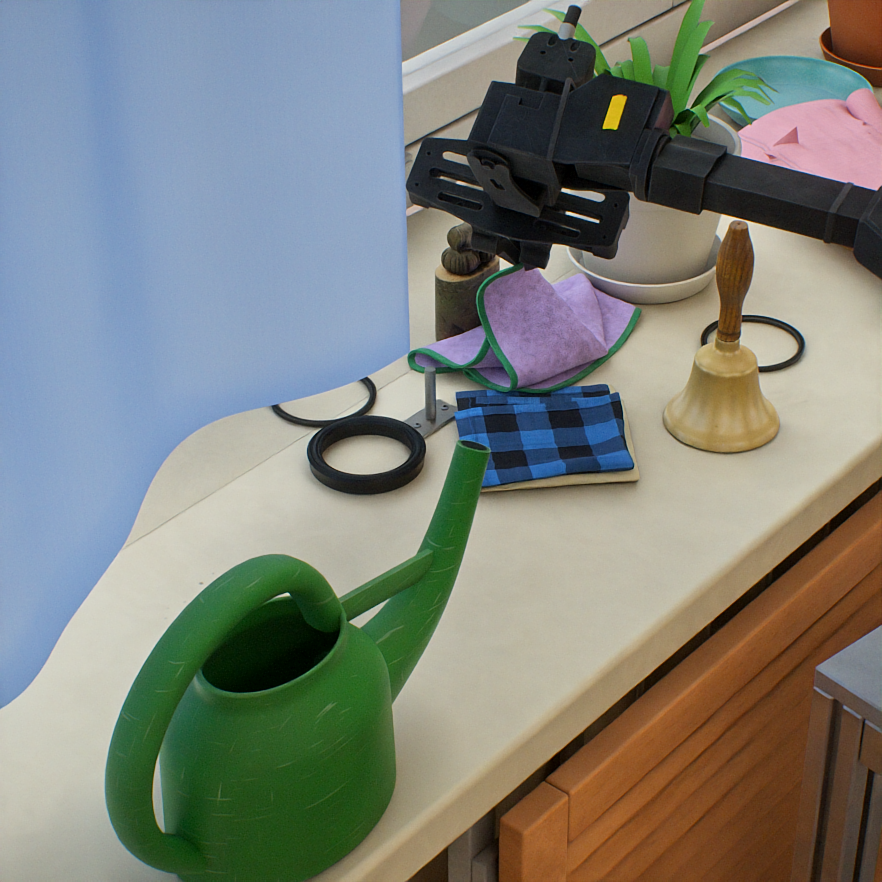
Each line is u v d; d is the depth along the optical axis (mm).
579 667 1249
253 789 1055
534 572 1327
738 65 1920
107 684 1242
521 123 1278
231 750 1050
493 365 1508
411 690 1234
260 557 1056
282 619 1127
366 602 1134
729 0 2015
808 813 1344
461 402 1483
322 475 1404
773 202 1227
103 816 1149
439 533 1174
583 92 1276
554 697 1227
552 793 1274
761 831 1565
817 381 1511
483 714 1215
